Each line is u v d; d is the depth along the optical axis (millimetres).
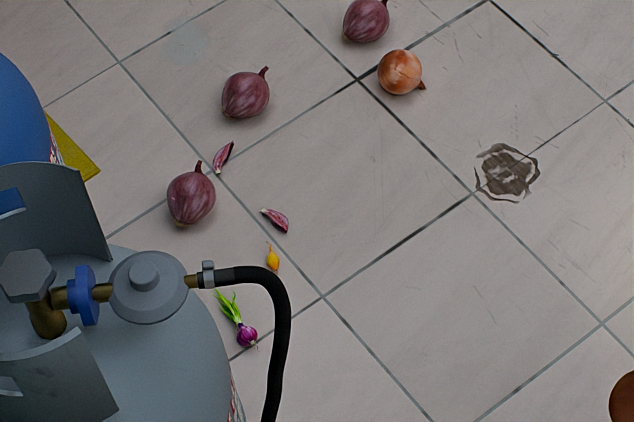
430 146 1952
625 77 2008
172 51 2092
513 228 1860
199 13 2138
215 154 1968
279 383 1224
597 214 1865
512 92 2003
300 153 1959
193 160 1964
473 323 1776
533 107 1984
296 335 1782
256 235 1880
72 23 2145
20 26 2150
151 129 2004
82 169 1960
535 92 2000
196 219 1865
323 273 1837
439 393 1719
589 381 1714
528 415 1692
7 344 1117
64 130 2014
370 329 1781
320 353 1764
